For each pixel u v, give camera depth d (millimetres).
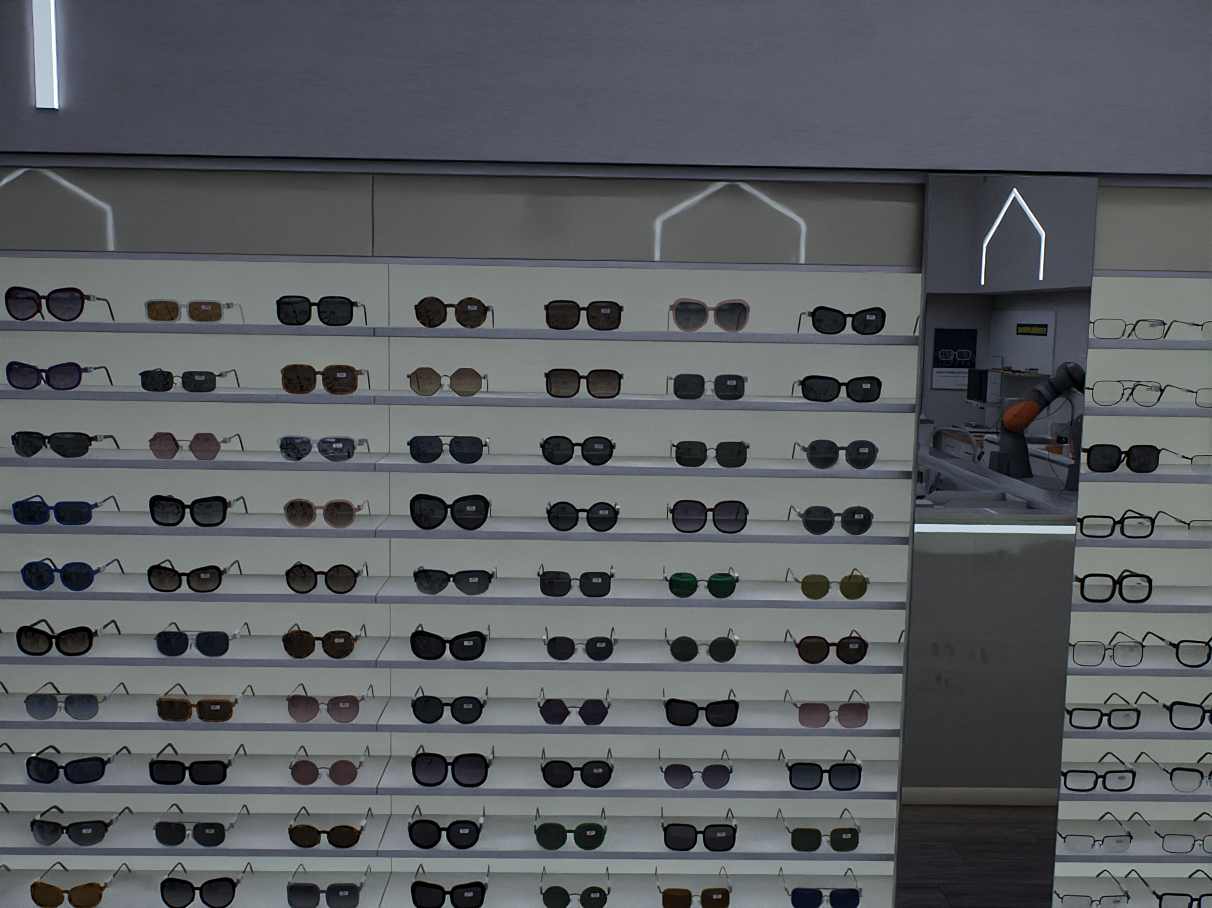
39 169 2026
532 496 2275
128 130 1983
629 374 2251
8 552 2268
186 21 1964
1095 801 2369
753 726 2178
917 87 2000
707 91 1994
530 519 2245
